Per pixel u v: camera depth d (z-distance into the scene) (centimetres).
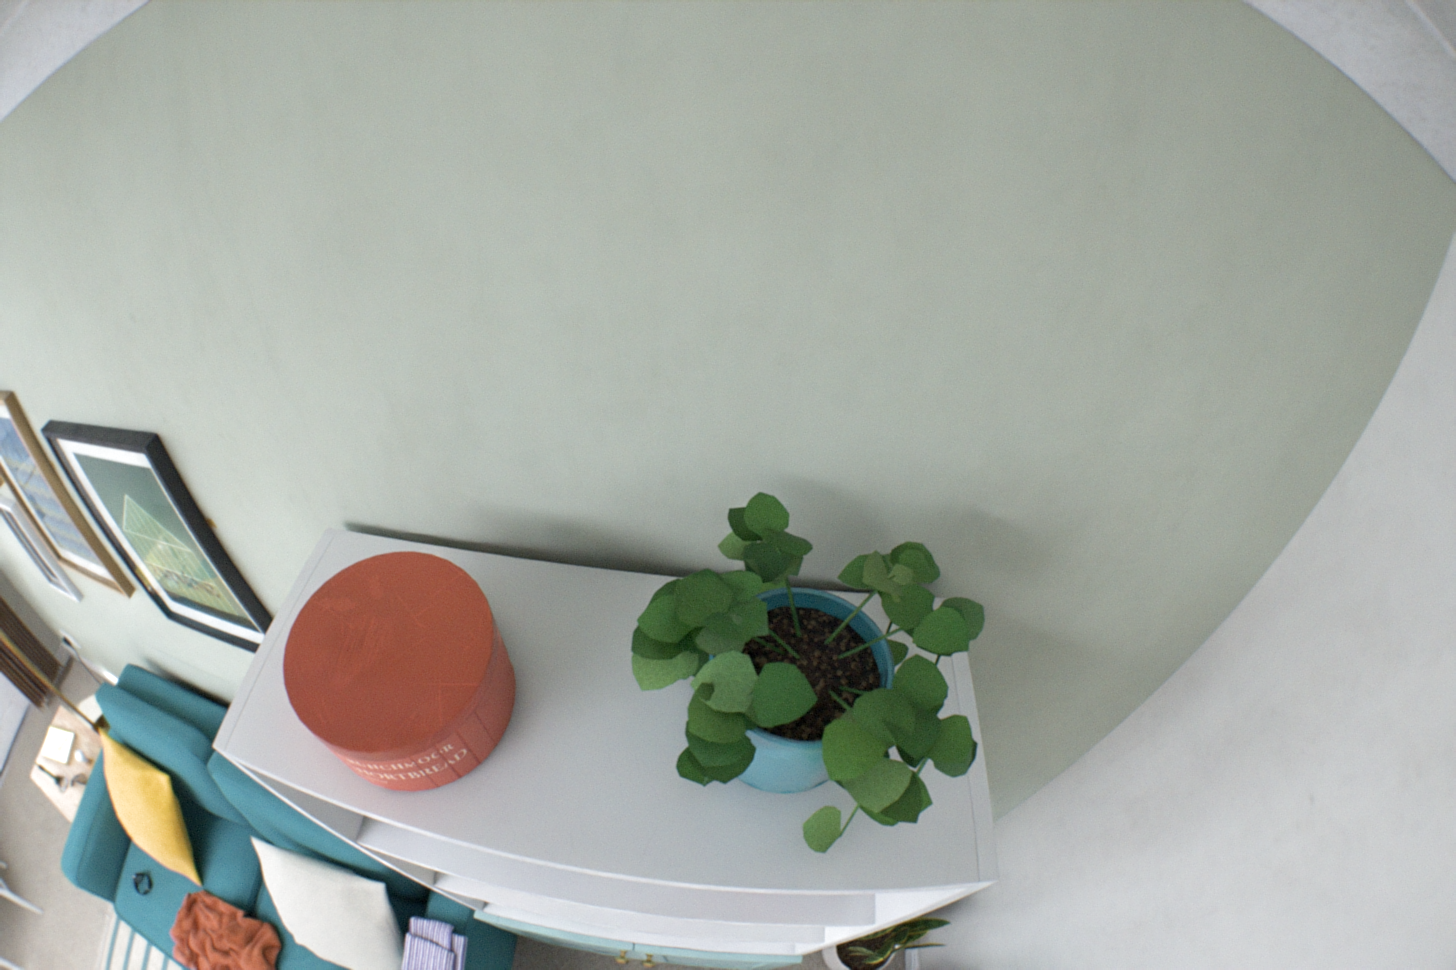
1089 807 86.2
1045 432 46.3
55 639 161.5
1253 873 43.1
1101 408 44.1
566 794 41.5
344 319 43.4
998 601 61.5
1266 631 54.7
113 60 23.6
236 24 25.3
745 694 35.0
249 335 44.5
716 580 40.6
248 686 43.1
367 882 93.9
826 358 43.7
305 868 91.8
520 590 55.9
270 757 38.6
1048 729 84.2
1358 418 39.8
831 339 42.6
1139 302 37.4
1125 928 63.5
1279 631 52.2
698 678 36.2
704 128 33.3
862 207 35.9
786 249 38.4
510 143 34.1
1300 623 48.6
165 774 96.4
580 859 37.7
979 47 27.8
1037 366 42.3
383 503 58.3
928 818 41.3
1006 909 102.6
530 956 139.8
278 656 46.2
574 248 39.2
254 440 53.7
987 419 46.0
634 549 59.4
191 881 96.7
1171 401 42.6
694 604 39.3
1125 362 40.9
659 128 33.4
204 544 64.7
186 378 48.2
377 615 42.3
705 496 53.9
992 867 37.7
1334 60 19.4
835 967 130.9
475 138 33.8
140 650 119.0
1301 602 49.1
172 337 44.6
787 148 33.8
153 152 31.0
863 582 42.3
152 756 99.3
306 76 29.4
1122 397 43.1
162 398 50.4
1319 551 47.1
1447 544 26.9
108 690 99.8
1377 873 23.8
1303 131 24.8
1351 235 28.5
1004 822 116.5
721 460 51.0
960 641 37.4
